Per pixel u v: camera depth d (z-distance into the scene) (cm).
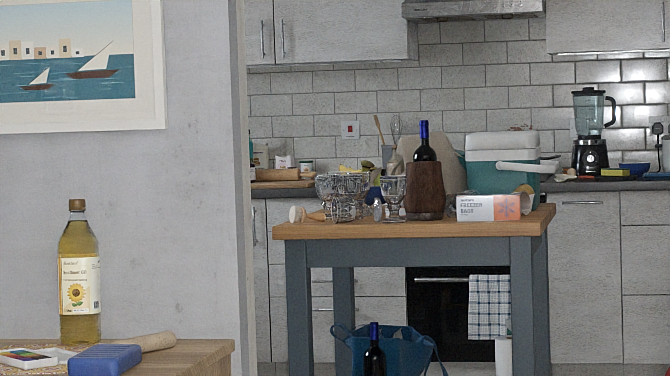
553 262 606.1
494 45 662.6
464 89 666.7
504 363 474.9
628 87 651.6
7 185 297.3
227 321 289.5
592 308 604.0
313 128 682.2
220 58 286.5
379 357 468.2
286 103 684.0
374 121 676.0
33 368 260.8
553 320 607.6
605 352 604.0
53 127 291.7
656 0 615.6
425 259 432.2
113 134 292.0
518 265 425.1
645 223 597.5
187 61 287.9
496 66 663.0
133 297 293.2
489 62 663.5
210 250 289.3
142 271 292.5
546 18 625.4
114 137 292.0
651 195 596.3
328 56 645.8
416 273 618.1
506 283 603.1
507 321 494.0
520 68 660.9
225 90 286.7
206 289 290.0
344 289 505.5
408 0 622.9
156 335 276.8
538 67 659.1
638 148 652.4
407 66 671.3
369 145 677.2
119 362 250.7
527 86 660.7
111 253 293.6
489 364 618.7
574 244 603.9
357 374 477.3
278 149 686.1
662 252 596.8
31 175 296.1
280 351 632.4
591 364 611.9
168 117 289.4
